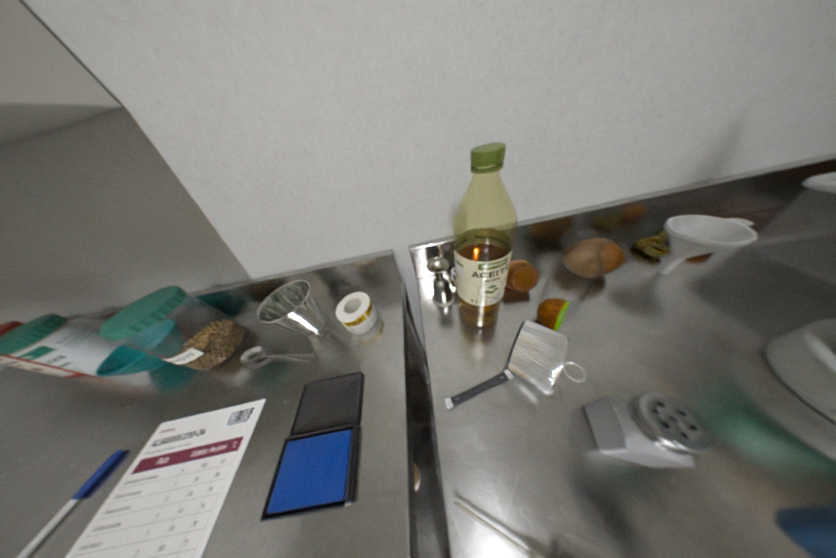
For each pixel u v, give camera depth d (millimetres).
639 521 169
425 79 246
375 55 229
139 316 304
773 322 255
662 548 158
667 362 247
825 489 162
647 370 246
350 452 241
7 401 455
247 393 340
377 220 378
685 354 250
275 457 261
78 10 194
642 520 169
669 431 146
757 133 318
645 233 421
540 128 291
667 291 316
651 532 164
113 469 293
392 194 345
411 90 252
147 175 298
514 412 243
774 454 180
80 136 260
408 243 422
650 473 187
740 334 253
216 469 264
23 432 379
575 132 298
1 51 172
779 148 337
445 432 243
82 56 214
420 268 444
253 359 389
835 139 333
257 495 236
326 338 393
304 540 202
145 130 261
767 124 309
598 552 163
